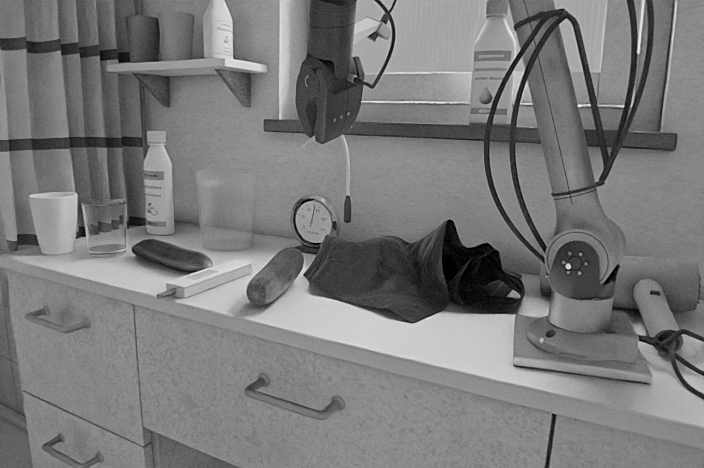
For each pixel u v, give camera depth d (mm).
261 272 720
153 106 1262
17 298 934
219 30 1023
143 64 1078
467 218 946
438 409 569
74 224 952
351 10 708
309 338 620
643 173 801
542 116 557
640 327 666
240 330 669
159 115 1258
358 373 610
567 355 548
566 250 528
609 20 859
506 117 895
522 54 507
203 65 1004
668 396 490
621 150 810
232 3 1104
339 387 626
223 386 719
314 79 753
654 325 594
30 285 906
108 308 810
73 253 949
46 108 1094
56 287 868
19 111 1043
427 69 1040
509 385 514
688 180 774
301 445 671
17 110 1044
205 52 1030
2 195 1025
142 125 1281
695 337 590
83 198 1176
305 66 773
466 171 933
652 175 796
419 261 780
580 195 548
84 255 938
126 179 1322
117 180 1263
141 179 1297
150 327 770
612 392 498
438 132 913
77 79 1116
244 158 1159
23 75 1024
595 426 493
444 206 963
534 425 521
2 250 1688
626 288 701
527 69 516
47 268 852
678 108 764
